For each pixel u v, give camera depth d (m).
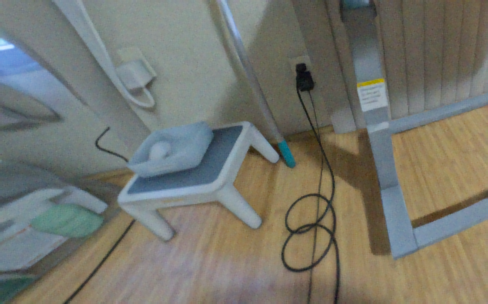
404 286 0.403
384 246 0.476
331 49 0.615
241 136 0.552
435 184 0.612
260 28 0.582
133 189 0.394
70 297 0.361
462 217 0.454
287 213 0.543
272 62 0.638
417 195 0.586
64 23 0.377
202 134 0.501
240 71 0.617
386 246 0.476
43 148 0.501
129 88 0.482
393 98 0.782
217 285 0.387
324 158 0.709
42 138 0.489
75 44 0.394
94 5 0.413
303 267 0.435
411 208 0.555
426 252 0.460
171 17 0.493
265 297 0.377
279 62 0.645
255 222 0.500
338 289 0.399
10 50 0.398
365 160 0.698
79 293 0.366
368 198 0.585
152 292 0.363
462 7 0.692
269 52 0.621
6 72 0.406
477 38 0.781
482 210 0.464
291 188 0.614
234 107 0.663
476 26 0.745
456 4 0.678
